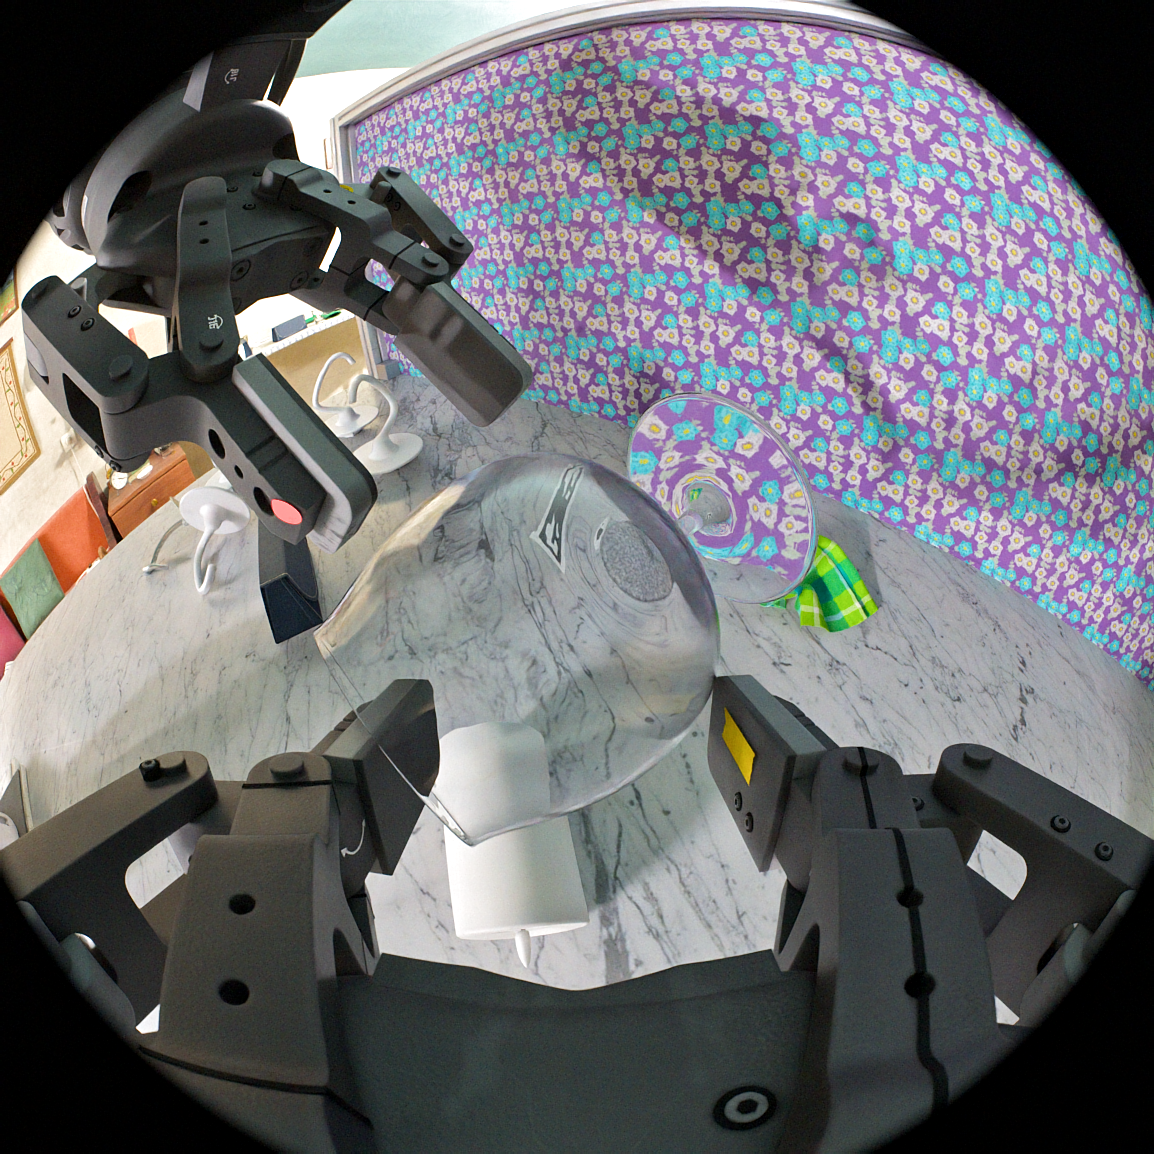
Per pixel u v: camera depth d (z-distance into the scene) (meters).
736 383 0.539
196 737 0.335
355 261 0.095
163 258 0.054
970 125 0.127
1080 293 0.164
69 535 1.143
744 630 0.409
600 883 0.266
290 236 0.077
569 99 0.366
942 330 0.329
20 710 0.309
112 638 0.424
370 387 0.910
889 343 0.382
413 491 0.592
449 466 0.630
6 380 0.571
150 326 1.212
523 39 0.281
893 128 0.200
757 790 0.067
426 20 0.698
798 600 0.406
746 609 0.426
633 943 0.234
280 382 0.067
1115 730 0.238
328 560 0.505
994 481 0.376
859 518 0.518
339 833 0.050
